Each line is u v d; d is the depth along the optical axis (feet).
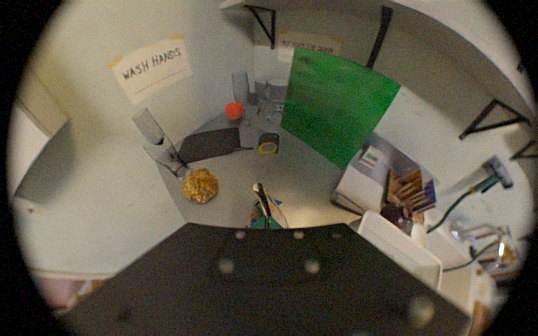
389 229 0.615
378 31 0.559
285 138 1.526
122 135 0.775
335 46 0.916
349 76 0.762
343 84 0.834
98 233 0.662
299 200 1.078
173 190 1.051
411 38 0.408
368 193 1.050
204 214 0.954
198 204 1.000
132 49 0.449
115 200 0.887
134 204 1.176
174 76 0.954
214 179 1.101
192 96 1.288
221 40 1.068
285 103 1.383
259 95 2.100
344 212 1.012
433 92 0.538
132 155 0.964
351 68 0.713
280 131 1.600
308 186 1.161
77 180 0.399
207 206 0.998
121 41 0.325
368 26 0.580
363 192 1.057
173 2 0.404
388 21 0.387
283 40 1.176
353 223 0.770
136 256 1.372
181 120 1.348
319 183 1.183
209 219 0.934
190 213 0.943
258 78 1.889
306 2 0.558
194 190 0.948
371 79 0.657
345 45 0.850
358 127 0.930
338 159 1.263
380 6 0.271
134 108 0.775
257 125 1.658
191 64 1.018
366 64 0.857
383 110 0.711
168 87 0.975
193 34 0.791
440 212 0.895
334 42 0.890
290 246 0.184
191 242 0.167
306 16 0.813
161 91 0.935
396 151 1.144
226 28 0.988
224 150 1.360
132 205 1.148
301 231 0.234
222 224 0.921
